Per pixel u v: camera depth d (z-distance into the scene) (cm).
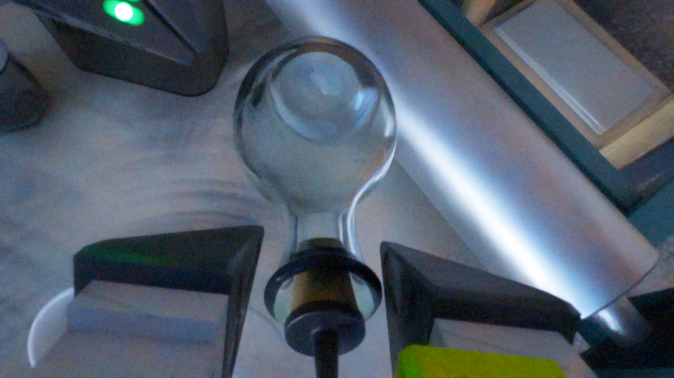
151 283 7.6
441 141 29.9
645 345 27.2
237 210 37.9
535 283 28.0
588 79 120.7
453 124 29.5
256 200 38.4
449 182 30.1
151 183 38.1
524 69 122.6
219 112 41.3
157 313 6.9
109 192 37.5
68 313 6.8
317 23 33.9
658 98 123.0
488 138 28.9
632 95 119.9
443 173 30.2
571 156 50.4
